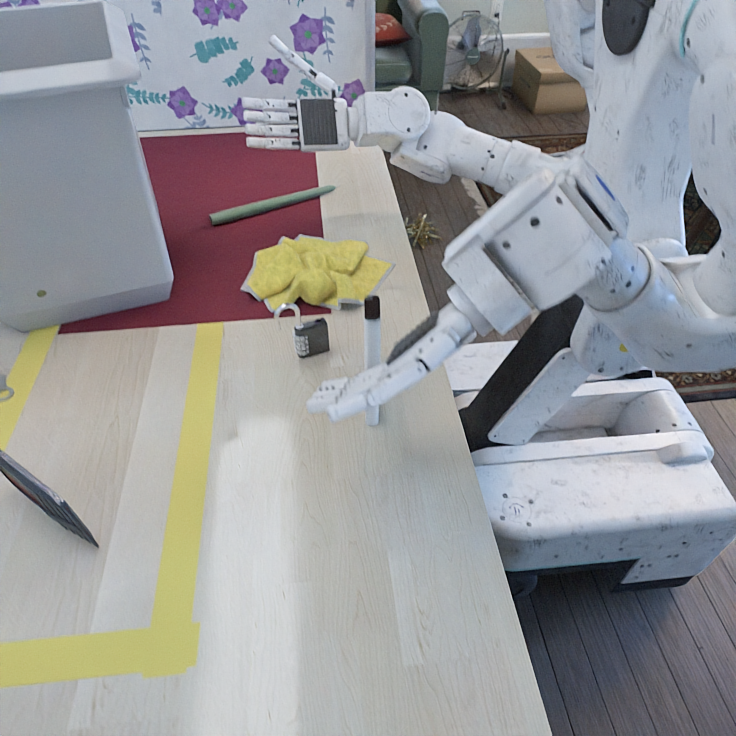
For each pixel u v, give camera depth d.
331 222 0.999
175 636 0.504
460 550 0.562
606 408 1.248
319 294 0.814
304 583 0.539
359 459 0.640
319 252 0.928
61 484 0.617
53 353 0.763
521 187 0.426
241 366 0.745
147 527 0.580
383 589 0.534
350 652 0.495
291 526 0.581
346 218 1.009
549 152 2.855
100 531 0.577
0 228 0.664
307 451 0.648
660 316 0.598
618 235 0.458
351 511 0.593
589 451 1.101
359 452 0.647
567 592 1.277
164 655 0.493
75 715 0.461
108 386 0.720
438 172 0.929
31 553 0.561
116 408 0.694
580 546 1.024
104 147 0.641
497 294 0.453
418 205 2.499
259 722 0.457
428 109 0.887
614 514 1.001
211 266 0.904
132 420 0.681
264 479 0.621
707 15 0.484
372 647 0.498
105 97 0.604
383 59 2.613
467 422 1.160
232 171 1.136
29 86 0.560
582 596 1.271
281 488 0.613
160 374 0.735
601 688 1.139
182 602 0.526
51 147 0.621
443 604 0.524
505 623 0.512
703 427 1.612
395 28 2.634
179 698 0.470
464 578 0.542
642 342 0.623
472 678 0.480
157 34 1.137
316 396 0.525
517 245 0.442
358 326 0.802
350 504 0.599
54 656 0.493
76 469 0.631
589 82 0.824
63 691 0.474
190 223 0.997
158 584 0.538
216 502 0.601
